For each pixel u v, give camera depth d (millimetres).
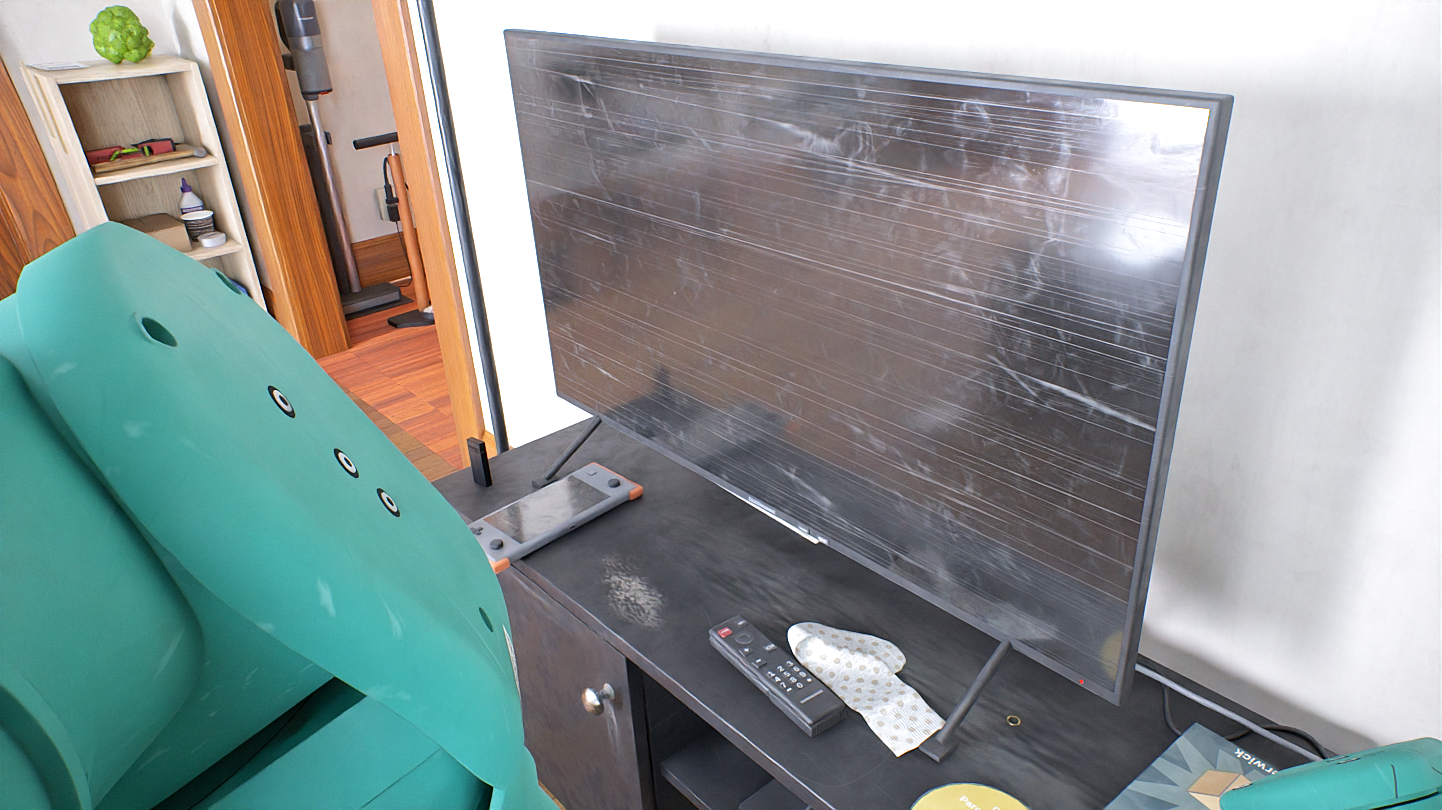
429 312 3340
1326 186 804
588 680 1200
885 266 907
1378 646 899
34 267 188
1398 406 819
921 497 973
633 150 1139
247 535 174
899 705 974
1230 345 904
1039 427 837
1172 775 873
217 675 186
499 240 1900
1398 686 900
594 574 1197
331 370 3049
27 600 136
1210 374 927
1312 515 901
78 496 161
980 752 925
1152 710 961
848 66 864
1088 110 712
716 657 1056
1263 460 917
